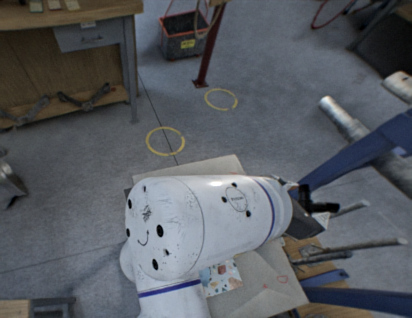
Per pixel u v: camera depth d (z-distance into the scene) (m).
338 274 1.235
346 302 0.768
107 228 1.449
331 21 2.337
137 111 1.881
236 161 0.748
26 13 0.977
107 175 1.612
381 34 2.191
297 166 1.631
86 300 1.272
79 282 1.314
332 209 0.321
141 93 1.982
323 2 2.464
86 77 1.638
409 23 2.196
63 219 1.480
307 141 1.732
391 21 2.243
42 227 1.459
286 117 1.845
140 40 2.360
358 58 2.097
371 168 1.610
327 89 1.968
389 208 1.475
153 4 2.647
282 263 0.605
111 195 1.545
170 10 2.590
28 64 1.446
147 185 0.162
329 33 2.270
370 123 1.784
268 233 0.203
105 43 1.159
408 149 0.530
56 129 1.819
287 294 0.571
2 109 1.691
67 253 1.386
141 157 1.671
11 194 1.358
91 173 1.622
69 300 1.162
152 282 0.259
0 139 1.794
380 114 1.815
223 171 0.732
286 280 0.586
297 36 2.293
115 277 1.325
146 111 1.879
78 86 1.692
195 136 1.753
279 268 0.600
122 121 1.833
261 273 0.596
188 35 1.993
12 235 1.439
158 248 0.157
